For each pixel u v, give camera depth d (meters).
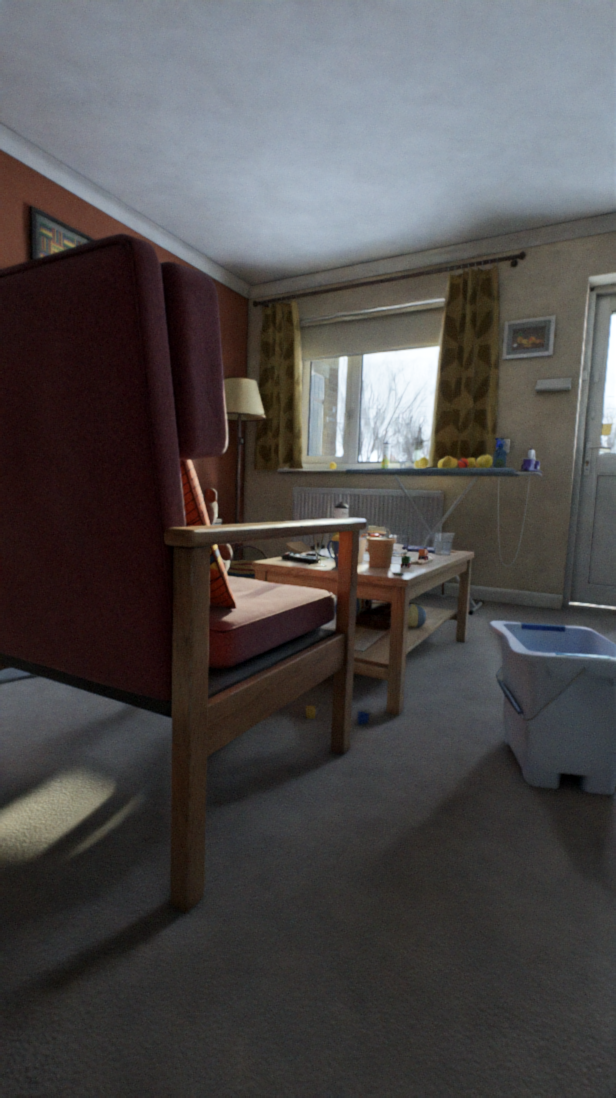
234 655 0.980
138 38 1.968
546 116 2.294
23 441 0.885
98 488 0.804
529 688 1.225
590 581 3.499
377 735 1.491
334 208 3.083
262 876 0.926
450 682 1.946
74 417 0.803
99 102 2.301
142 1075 0.605
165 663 0.847
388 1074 0.614
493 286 3.305
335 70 2.085
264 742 1.426
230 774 1.258
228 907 0.854
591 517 3.458
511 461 3.454
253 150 2.587
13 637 1.037
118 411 0.762
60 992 0.701
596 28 1.862
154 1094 0.586
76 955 0.757
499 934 0.819
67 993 0.700
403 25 1.876
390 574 1.661
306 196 2.970
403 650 1.620
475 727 1.566
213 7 1.832
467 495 3.608
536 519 3.404
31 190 2.678
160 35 1.952
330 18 1.859
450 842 1.035
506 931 0.825
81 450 0.805
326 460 4.298
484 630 2.750
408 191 2.888
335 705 1.369
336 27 1.894
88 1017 0.669
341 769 1.298
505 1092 0.600
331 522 1.172
